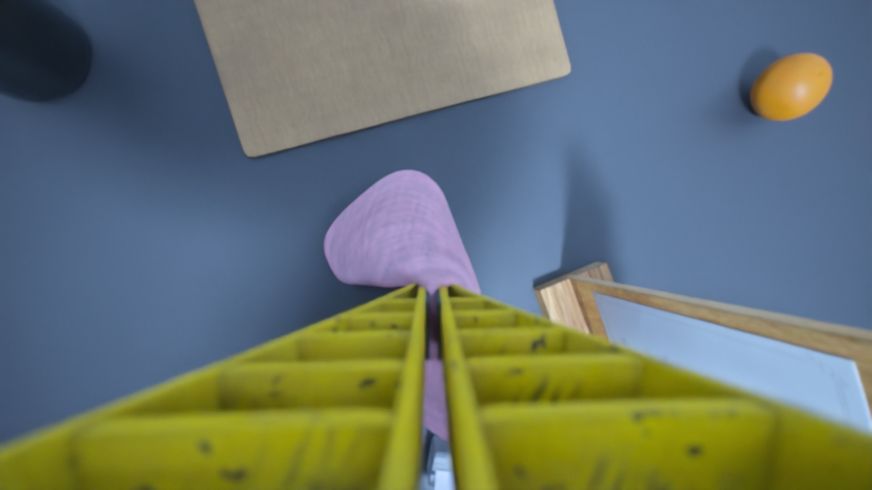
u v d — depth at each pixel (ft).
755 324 0.456
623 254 1.035
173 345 0.903
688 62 1.040
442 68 0.945
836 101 1.100
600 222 1.024
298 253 0.931
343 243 0.617
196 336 0.908
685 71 1.040
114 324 0.886
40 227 0.860
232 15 0.882
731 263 1.076
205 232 0.903
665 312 0.619
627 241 1.035
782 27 1.071
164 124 0.884
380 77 0.928
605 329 0.864
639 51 1.021
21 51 0.708
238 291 0.917
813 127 1.094
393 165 0.952
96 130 0.867
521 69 0.970
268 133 0.900
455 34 0.946
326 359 0.188
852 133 1.110
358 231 0.562
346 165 0.938
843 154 1.109
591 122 1.012
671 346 0.639
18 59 0.712
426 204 0.569
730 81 1.057
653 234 1.044
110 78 0.867
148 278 0.891
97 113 0.867
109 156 0.873
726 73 1.055
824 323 0.390
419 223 0.483
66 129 0.860
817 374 0.401
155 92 0.880
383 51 0.926
